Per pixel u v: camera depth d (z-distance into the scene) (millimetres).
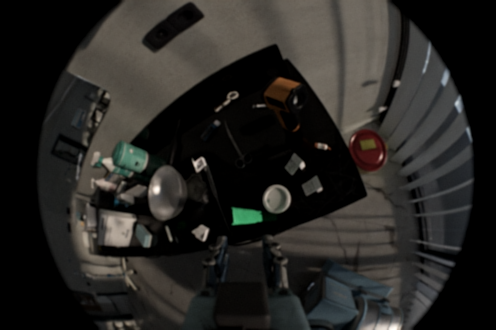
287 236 1201
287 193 354
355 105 873
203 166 500
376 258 883
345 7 243
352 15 273
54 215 645
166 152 599
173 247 488
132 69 328
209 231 450
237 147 470
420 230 726
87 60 154
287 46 445
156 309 1514
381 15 204
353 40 403
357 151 906
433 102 791
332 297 529
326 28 363
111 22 103
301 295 933
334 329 415
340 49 460
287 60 490
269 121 457
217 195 461
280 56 464
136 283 1771
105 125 456
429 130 425
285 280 130
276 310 86
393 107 674
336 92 733
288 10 295
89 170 618
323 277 762
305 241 1142
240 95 521
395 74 560
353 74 607
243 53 445
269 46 426
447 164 296
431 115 336
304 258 1111
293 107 276
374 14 220
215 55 423
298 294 1041
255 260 1241
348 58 507
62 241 710
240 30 354
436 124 347
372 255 906
